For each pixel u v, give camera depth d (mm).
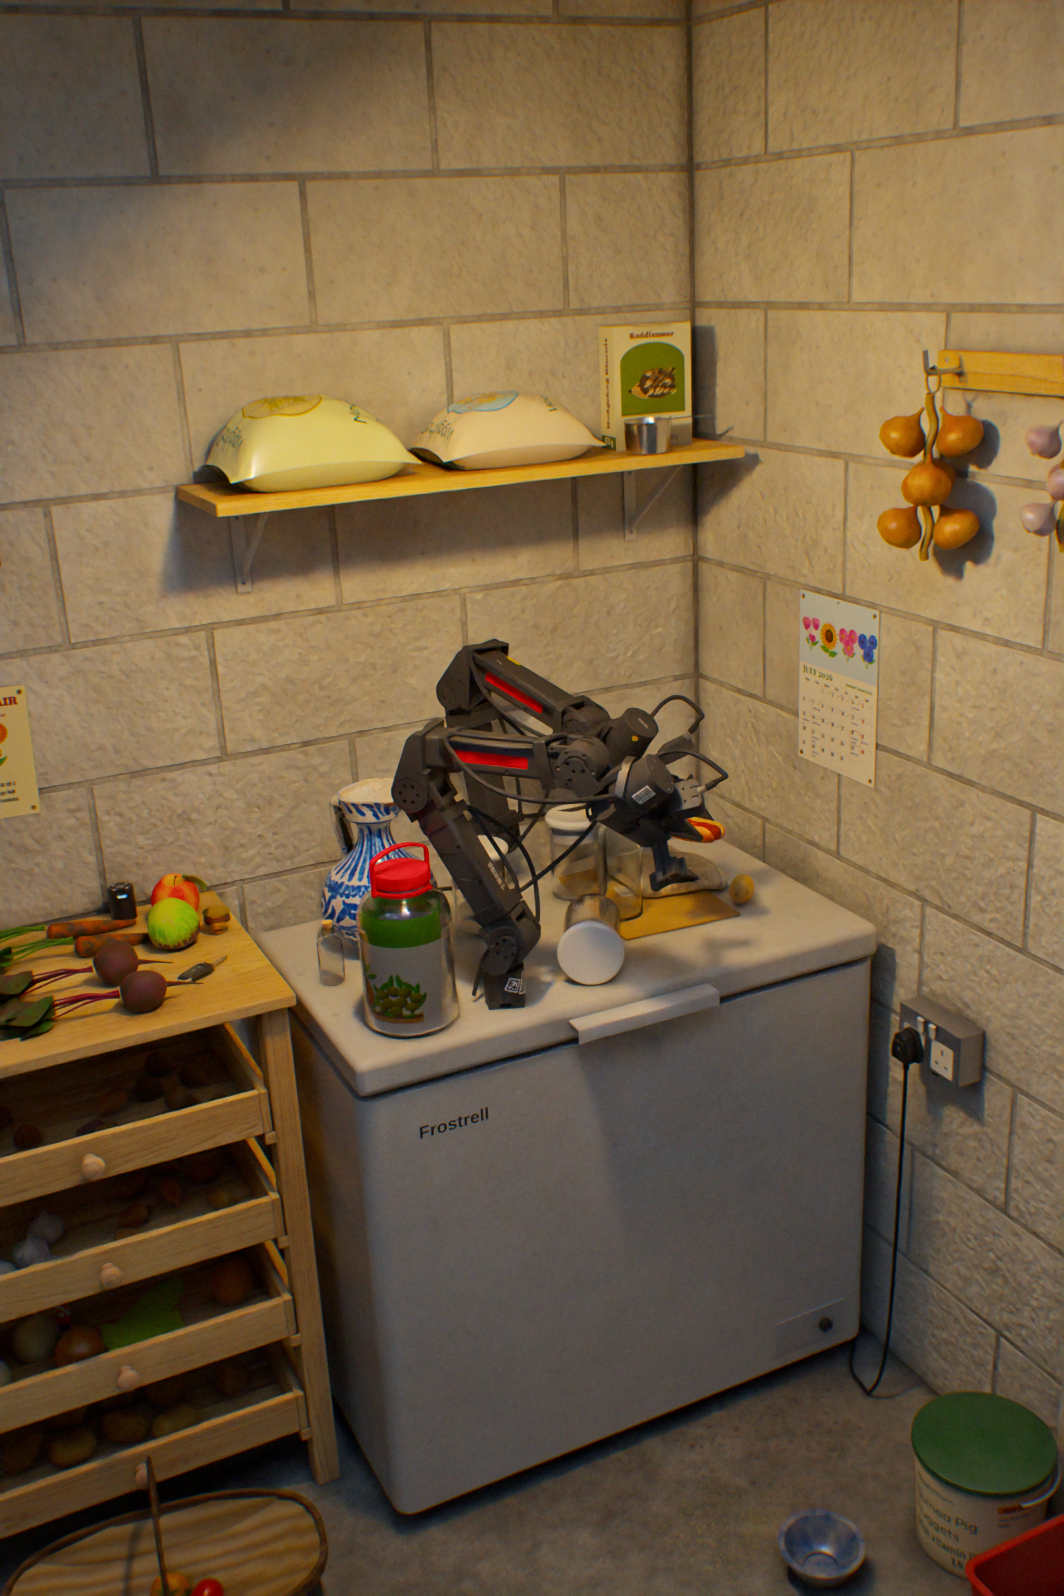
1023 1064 2293
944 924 2401
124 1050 2546
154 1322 2445
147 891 2572
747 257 2537
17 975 2235
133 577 2414
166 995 2245
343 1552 2397
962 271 2097
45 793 2453
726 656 2830
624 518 2767
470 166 2464
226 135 2288
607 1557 2365
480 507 2641
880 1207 2713
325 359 2450
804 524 2535
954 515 2122
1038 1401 2411
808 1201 2598
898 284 2218
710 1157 2470
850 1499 2452
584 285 2609
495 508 2654
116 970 2261
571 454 2455
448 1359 2349
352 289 2437
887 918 2533
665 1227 2470
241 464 2231
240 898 2654
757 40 2405
